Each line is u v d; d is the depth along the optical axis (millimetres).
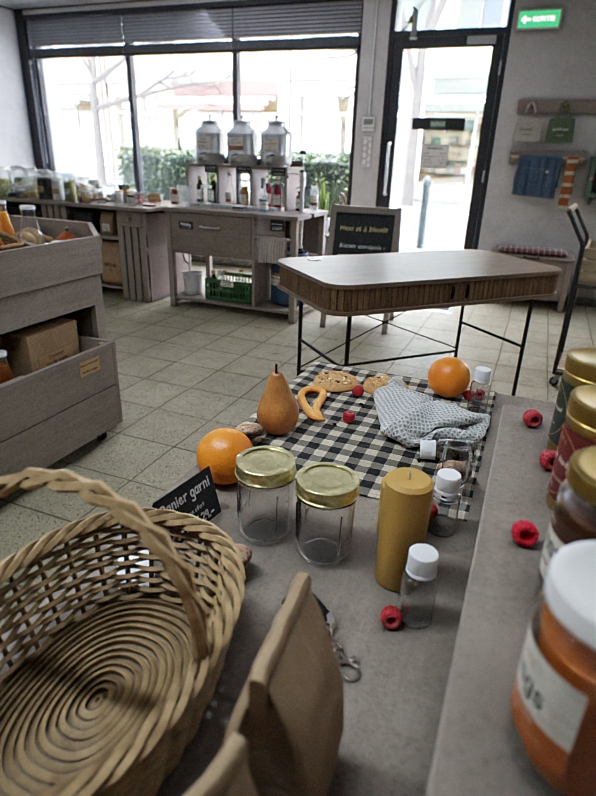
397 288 2187
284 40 5302
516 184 4845
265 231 4282
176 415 2738
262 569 636
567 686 254
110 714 460
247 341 3835
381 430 934
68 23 6089
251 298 4407
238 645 537
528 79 4666
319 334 4036
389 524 583
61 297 2163
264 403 912
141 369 3289
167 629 545
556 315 4748
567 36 4468
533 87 4672
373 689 498
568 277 4728
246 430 879
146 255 4530
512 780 290
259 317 4398
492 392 1128
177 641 536
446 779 290
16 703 469
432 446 858
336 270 2331
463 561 660
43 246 2026
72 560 541
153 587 586
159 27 5732
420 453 862
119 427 2602
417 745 452
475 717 322
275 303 4418
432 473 838
